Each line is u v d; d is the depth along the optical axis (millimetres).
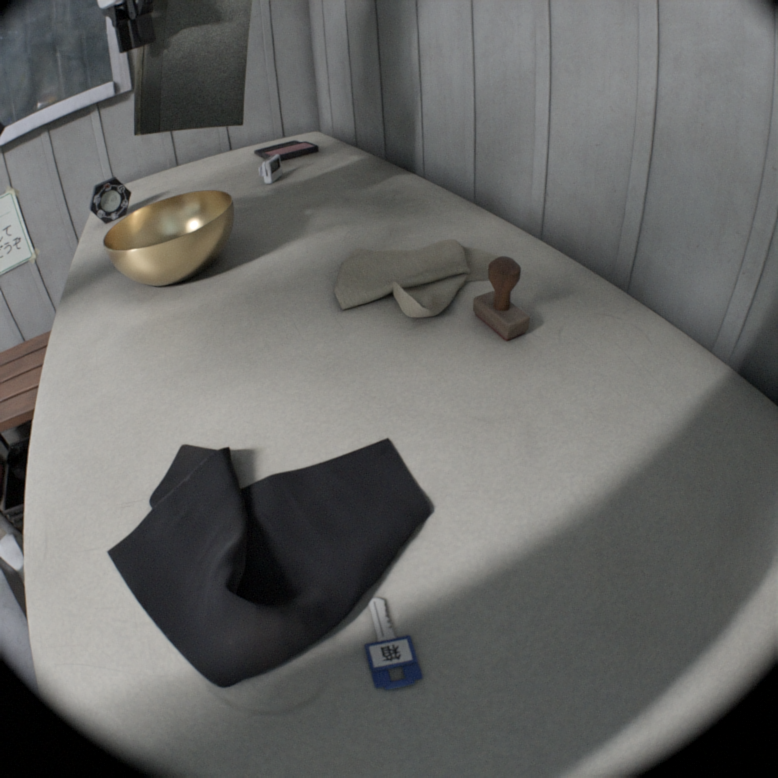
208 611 202
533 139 527
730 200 314
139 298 504
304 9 977
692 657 161
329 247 566
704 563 209
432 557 245
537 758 136
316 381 373
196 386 374
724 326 359
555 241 562
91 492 279
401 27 674
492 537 253
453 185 730
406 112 774
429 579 234
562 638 193
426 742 153
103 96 836
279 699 173
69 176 915
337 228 612
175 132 1012
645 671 164
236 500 269
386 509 270
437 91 666
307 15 991
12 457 976
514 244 549
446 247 503
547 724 152
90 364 405
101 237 695
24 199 868
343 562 236
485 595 222
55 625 185
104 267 590
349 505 277
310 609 203
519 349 391
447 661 192
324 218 643
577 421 320
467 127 631
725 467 264
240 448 318
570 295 454
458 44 571
